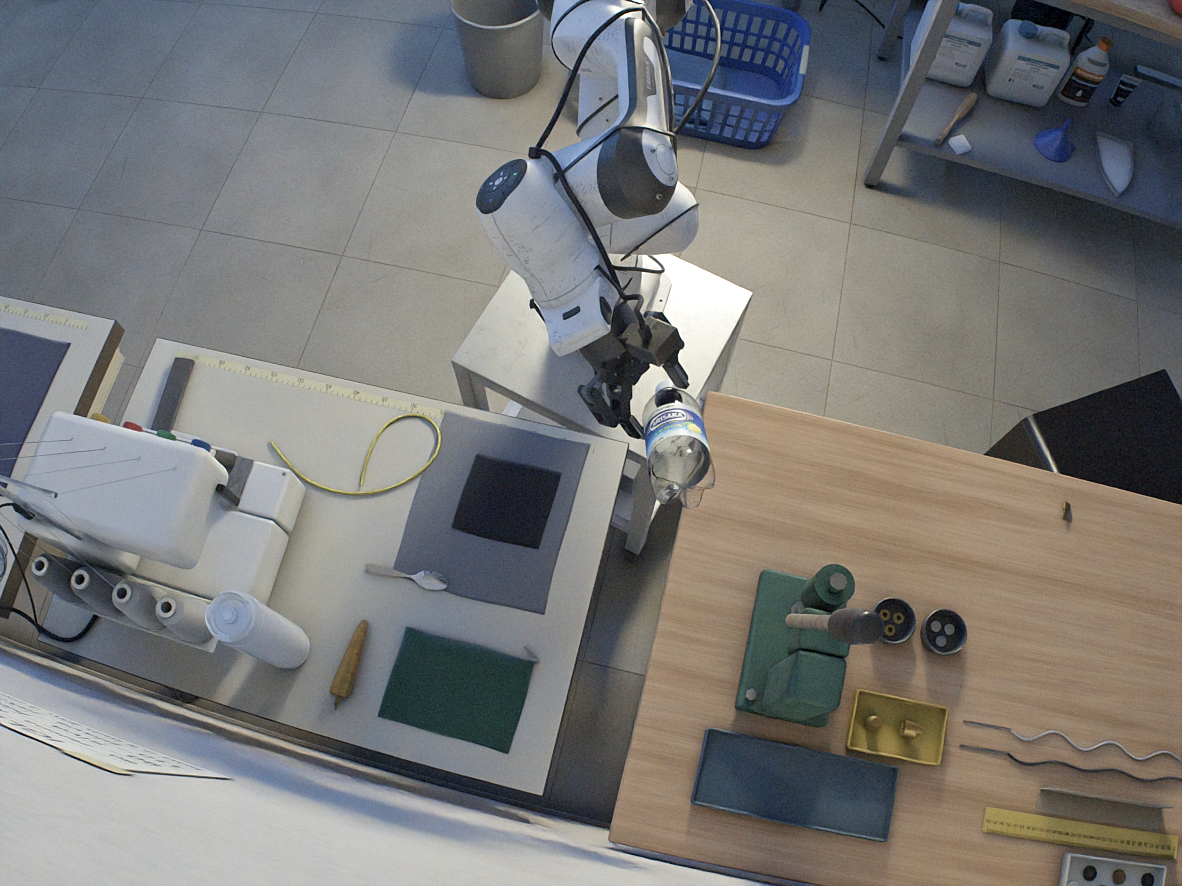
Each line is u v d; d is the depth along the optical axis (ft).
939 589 4.035
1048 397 7.654
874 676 3.895
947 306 7.953
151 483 3.640
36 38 9.145
